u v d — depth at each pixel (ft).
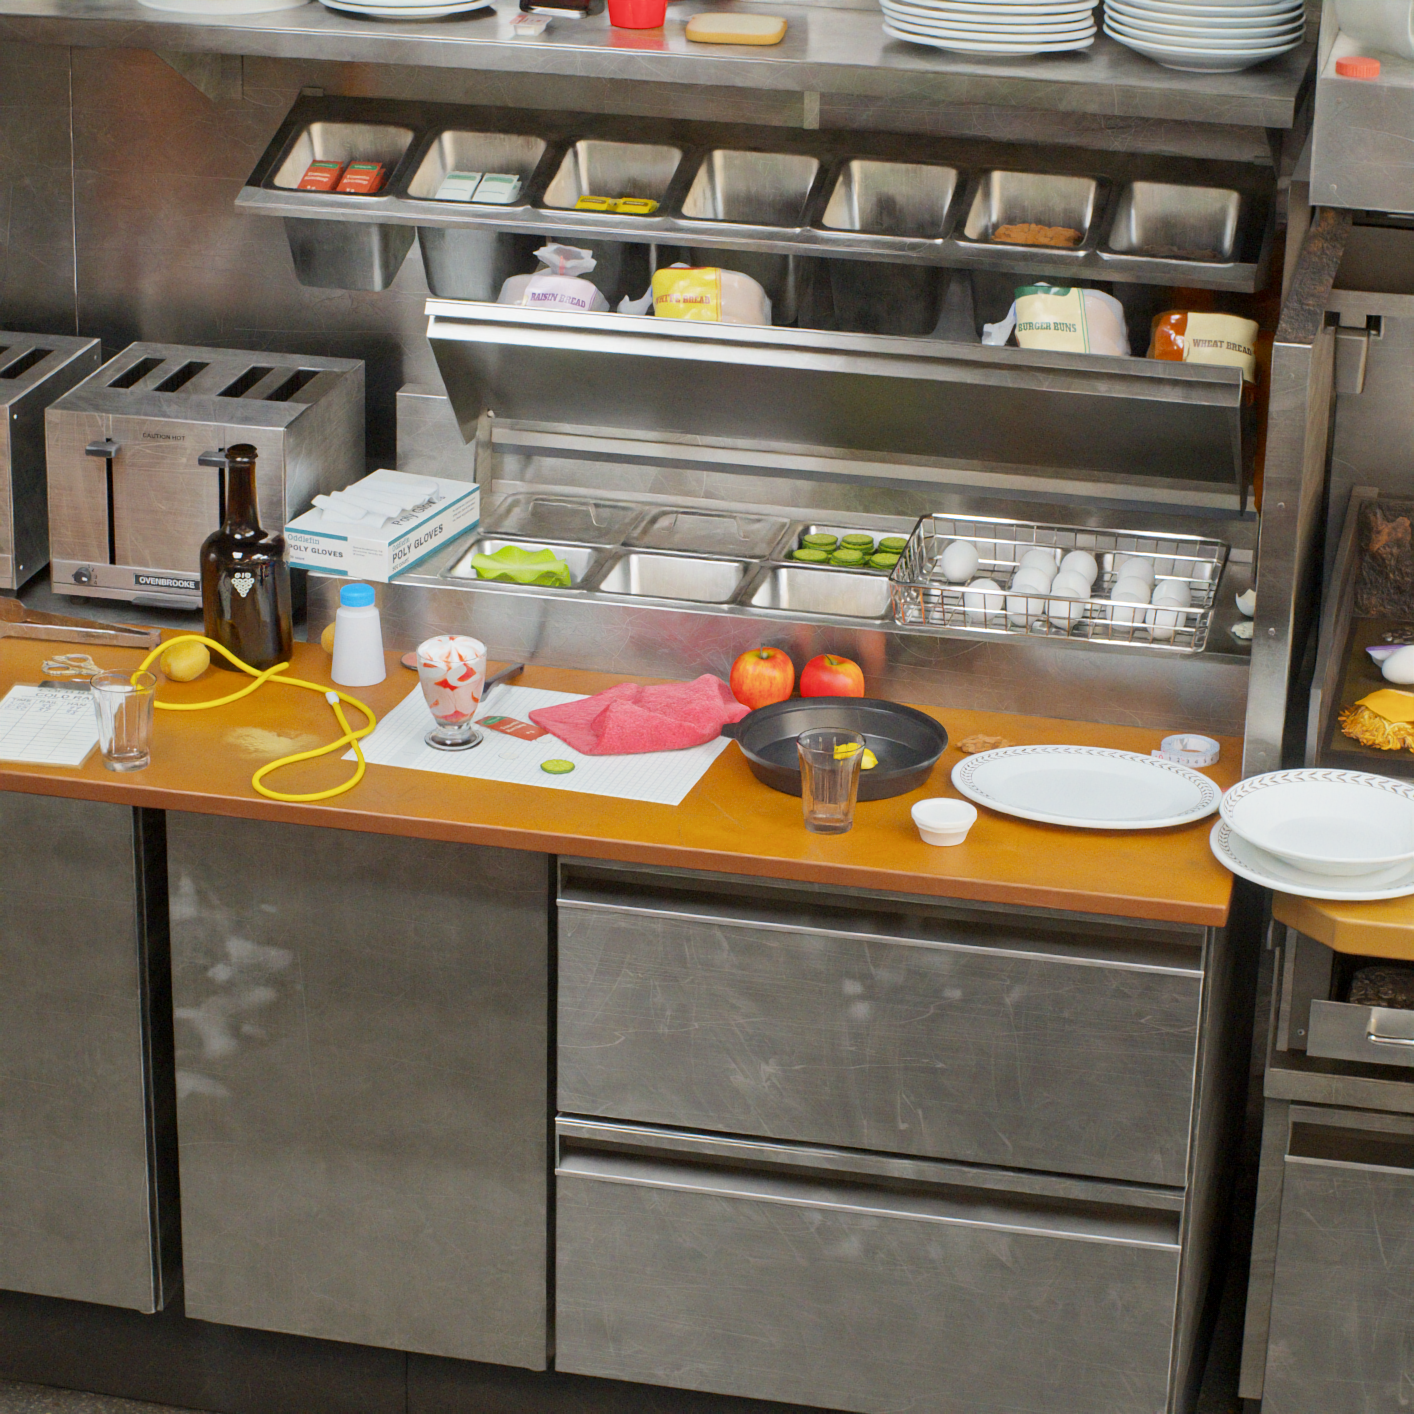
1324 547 15.342
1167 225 14.823
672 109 15.307
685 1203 13.843
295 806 13.521
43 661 14.723
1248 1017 15.600
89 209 16.015
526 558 15.101
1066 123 14.970
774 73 14.109
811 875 13.168
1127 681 14.315
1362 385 13.616
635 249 14.866
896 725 14.149
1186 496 15.212
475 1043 13.806
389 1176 14.083
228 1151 14.204
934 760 13.725
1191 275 14.237
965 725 14.338
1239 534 15.231
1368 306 13.442
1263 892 15.691
